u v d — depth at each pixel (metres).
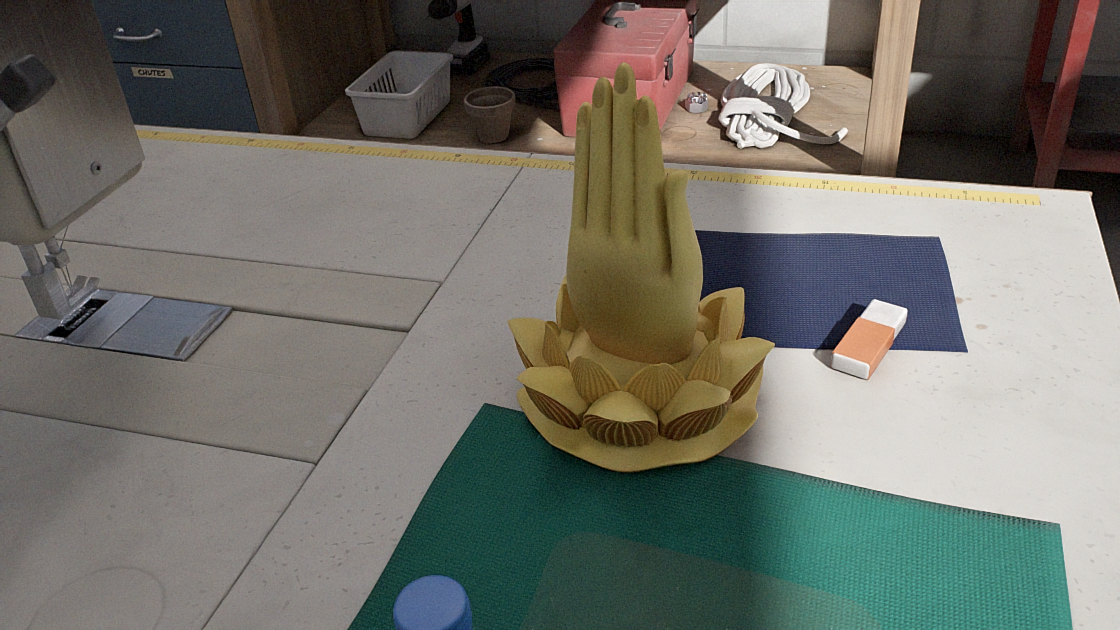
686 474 0.503
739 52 2.522
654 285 0.477
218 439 0.552
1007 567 0.442
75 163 0.570
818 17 2.416
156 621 0.451
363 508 0.501
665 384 0.481
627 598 0.443
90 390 0.597
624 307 0.487
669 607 0.437
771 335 0.594
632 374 0.508
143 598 0.463
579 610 0.439
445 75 2.343
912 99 2.464
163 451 0.547
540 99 2.370
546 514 0.488
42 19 0.536
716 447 0.505
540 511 0.490
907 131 2.511
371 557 0.474
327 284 0.678
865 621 0.424
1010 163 2.335
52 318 0.666
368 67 2.707
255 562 0.476
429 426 0.549
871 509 0.476
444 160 0.823
